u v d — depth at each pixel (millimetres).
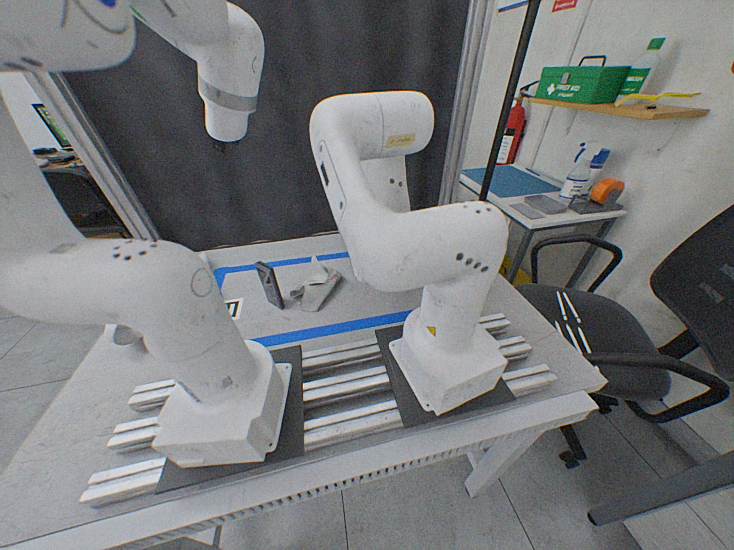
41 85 494
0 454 1115
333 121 296
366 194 253
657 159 1025
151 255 216
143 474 340
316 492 367
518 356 479
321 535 900
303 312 591
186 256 233
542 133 1484
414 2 580
